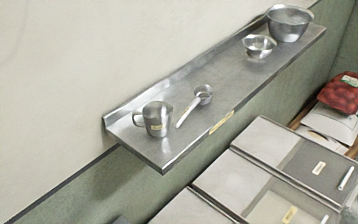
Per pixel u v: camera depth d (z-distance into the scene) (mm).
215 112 973
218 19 1156
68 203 966
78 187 969
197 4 1024
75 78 783
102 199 1093
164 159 833
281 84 2047
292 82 2215
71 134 854
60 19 685
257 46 1259
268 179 1531
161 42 971
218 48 1214
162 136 895
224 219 1374
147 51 940
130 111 976
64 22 695
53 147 826
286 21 1369
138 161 1161
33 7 630
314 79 2666
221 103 1005
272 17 1352
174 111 979
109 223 1195
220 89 1061
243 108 1724
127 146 886
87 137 906
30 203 850
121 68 889
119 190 1149
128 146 881
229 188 1495
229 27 1240
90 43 772
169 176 1404
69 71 761
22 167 778
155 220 1376
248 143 1714
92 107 870
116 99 929
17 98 689
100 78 846
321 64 2625
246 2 1256
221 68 1158
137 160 1153
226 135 1707
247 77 1112
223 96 1032
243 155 1630
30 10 628
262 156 1643
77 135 872
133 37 872
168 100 1021
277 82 1969
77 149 896
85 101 841
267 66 1164
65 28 703
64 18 691
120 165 1086
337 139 2463
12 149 735
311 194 1476
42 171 833
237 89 1060
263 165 1608
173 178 1443
